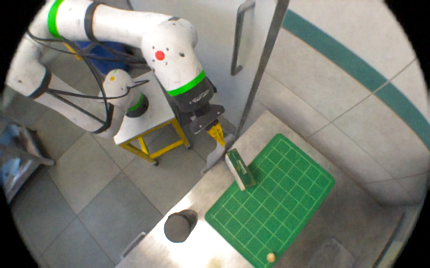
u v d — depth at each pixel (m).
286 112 0.781
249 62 0.723
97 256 1.374
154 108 1.012
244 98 0.964
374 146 0.550
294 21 0.454
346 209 0.674
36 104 1.778
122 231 1.436
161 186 1.540
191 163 1.595
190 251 0.639
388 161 0.543
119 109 0.780
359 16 0.331
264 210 0.676
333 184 0.700
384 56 0.350
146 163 1.596
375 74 0.395
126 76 0.805
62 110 0.570
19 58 0.385
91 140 1.658
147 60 0.390
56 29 0.437
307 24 0.434
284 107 0.765
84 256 1.371
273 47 0.573
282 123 0.777
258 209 0.677
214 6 0.621
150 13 0.460
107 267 1.352
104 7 0.447
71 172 1.572
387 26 0.299
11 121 1.374
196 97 0.432
